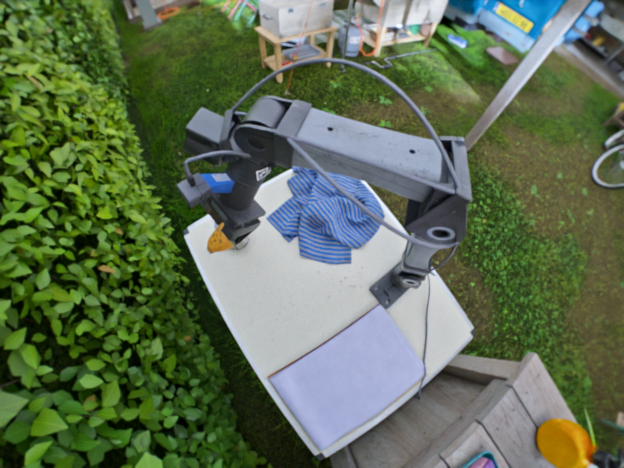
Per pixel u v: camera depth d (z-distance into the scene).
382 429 0.676
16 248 0.253
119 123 0.831
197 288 1.279
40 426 0.179
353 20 1.835
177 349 0.724
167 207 1.460
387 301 0.607
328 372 0.523
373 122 1.775
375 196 0.721
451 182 0.229
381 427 0.691
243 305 0.595
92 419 0.258
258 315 0.587
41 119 0.395
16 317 0.265
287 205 0.700
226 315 0.583
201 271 0.622
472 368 0.586
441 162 0.239
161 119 1.768
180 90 1.915
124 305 0.555
